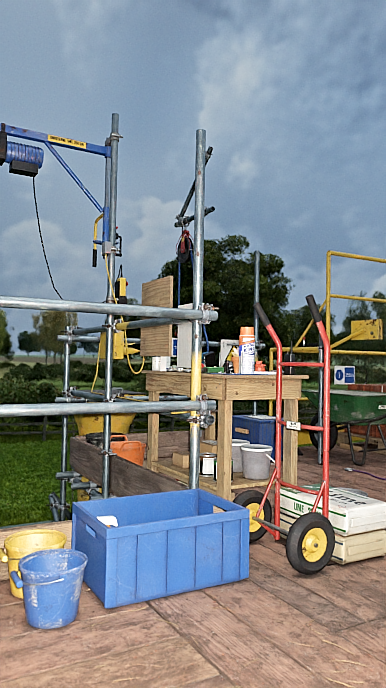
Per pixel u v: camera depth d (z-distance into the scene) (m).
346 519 2.317
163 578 1.982
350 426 5.250
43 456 18.621
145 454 4.786
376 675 1.513
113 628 1.748
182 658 1.580
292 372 2.951
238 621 1.813
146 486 3.142
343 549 2.314
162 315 2.472
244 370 2.836
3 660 1.551
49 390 23.282
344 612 1.894
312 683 1.469
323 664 1.563
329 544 2.254
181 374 3.083
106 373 3.648
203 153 2.659
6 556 1.935
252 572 2.240
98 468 3.846
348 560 2.331
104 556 1.914
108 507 2.276
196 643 1.666
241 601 1.965
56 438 22.818
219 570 2.099
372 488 3.813
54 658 1.566
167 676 1.488
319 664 1.562
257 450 2.975
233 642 1.677
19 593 1.951
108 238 3.805
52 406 2.215
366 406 4.684
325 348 2.368
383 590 2.086
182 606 1.916
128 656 1.585
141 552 1.942
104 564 1.911
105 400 3.611
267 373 2.872
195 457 2.597
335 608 1.924
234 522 2.139
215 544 2.094
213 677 1.489
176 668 1.528
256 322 5.462
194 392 2.609
